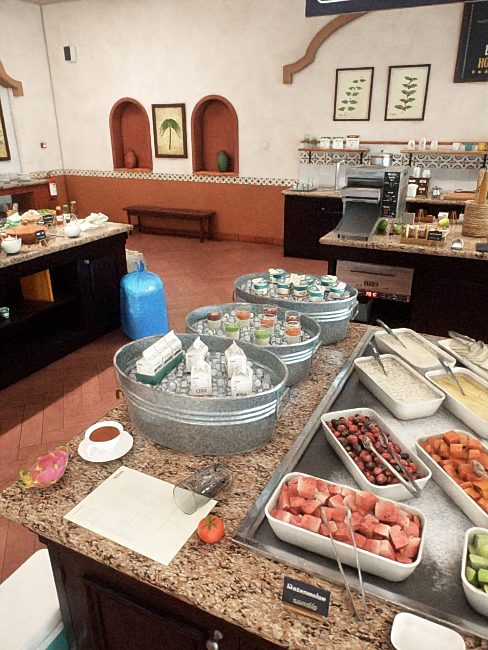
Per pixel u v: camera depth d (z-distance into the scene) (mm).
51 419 3168
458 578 1002
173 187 8089
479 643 865
